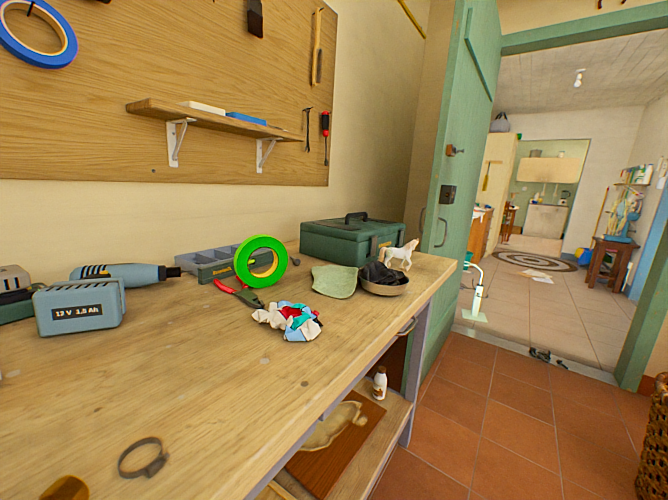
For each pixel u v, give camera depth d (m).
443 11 1.934
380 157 1.781
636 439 1.340
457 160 1.312
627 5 1.446
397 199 2.147
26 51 0.476
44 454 0.264
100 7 0.577
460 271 2.054
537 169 7.024
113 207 0.672
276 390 0.359
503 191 4.390
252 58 0.887
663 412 0.972
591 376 1.785
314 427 0.478
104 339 0.445
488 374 1.747
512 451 1.242
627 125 4.194
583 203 4.620
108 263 0.685
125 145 0.656
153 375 0.373
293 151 1.112
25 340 0.431
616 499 1.069
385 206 1.986
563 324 2.471
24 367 0.374
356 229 0.903
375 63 1.524
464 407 1.474
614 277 3.351
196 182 0.812
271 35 0.929
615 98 3.866
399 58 1.744
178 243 0.818
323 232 0.929
